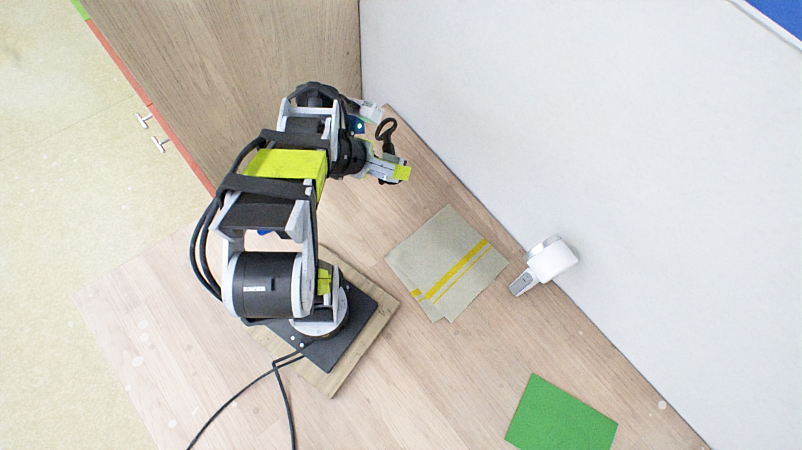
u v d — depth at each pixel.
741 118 0.390
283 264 0.355
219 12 0.636
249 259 0.357
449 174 0.894
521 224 0.803
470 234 0.843
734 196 0.438
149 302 0.758
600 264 0.681
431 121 0.849
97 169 1.824
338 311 0.672
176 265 0.785
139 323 0.743
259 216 0.331
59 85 1.967
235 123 0.835
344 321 0.700
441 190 0.879
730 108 0.393
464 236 0.840
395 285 0.798
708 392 0.653
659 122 0.457
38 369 1.522
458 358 0.756
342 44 0.861
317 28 0.785
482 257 0.826
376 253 0.819
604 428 0.726
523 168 0.696
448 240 0.834
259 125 0.885
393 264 0.803
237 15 0.659
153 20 0.582
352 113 0.649
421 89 0.809
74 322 1.588
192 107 0.737
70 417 1.473
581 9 0.453
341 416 0.709
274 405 0.709
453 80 0.710
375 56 0.879
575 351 0.774
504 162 0.729
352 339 0.723
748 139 0.396
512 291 0.795
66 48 2.047
